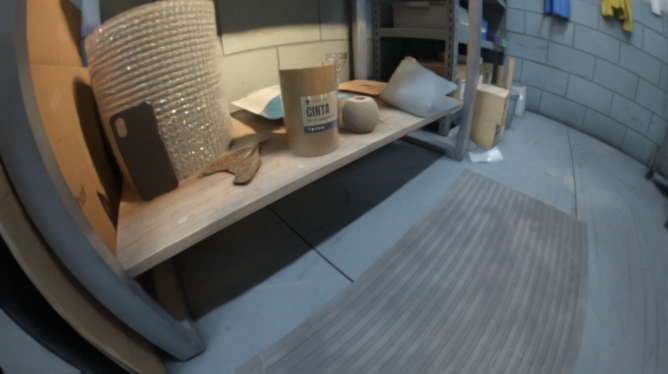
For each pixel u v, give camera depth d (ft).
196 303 1.222
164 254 0.734
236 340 1.048
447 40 2.512
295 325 1.160
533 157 2.658
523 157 2.661
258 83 2.455
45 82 0.371
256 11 2.028
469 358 0.883
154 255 0.700
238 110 2.425
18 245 0.165
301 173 1.137
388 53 3.710
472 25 1.765
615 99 2.666
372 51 3.444
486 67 4.308
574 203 1.781
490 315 1.074
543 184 2.120
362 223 1.855
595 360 0.537
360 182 2.332
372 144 1.399
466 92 2.175
